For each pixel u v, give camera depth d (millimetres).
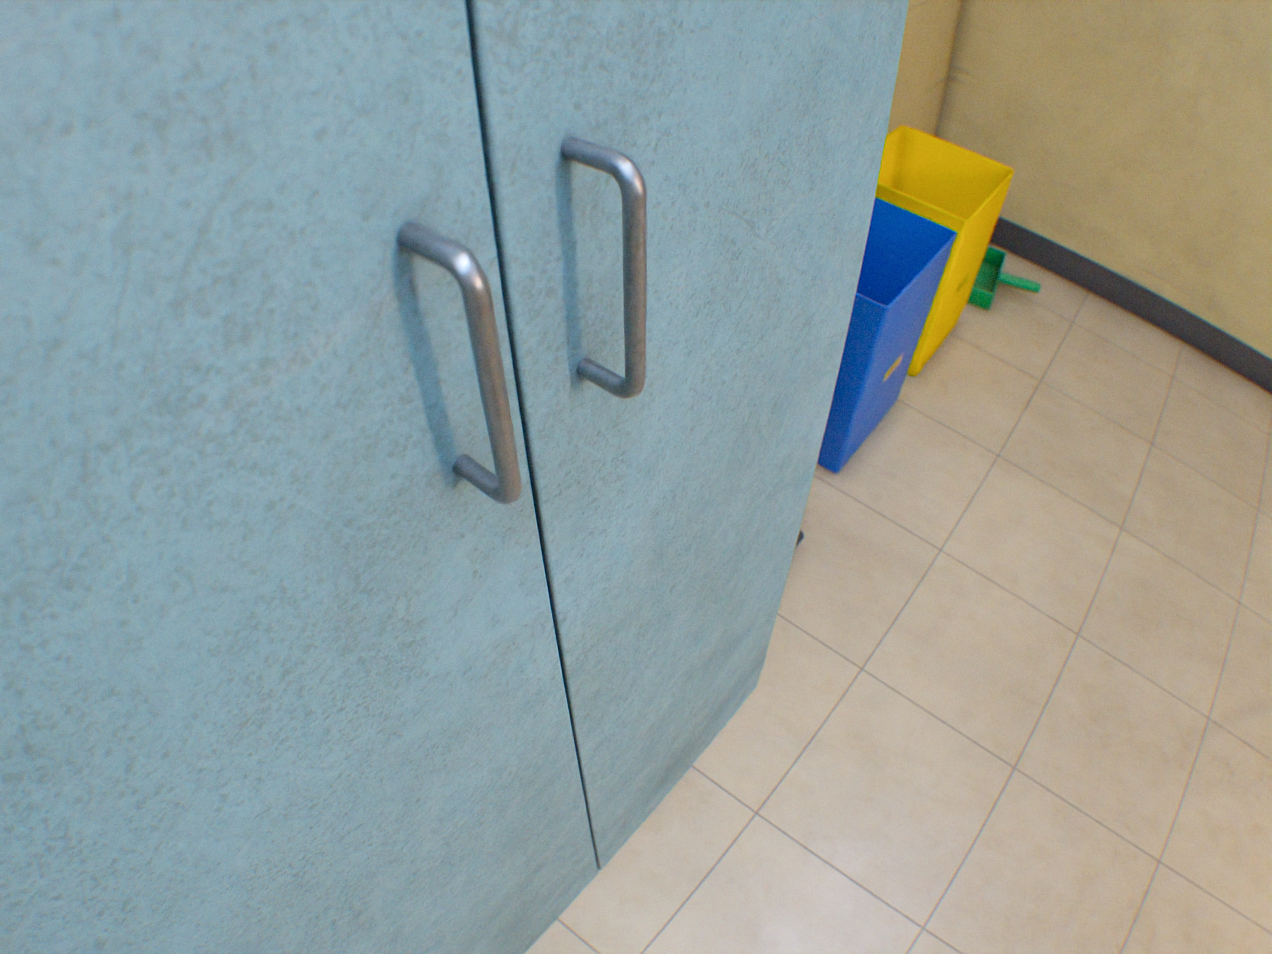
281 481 275
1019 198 2069
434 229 273
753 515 760
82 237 172
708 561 719
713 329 491
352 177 233
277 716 336
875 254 1595
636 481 513
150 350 206
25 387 177
